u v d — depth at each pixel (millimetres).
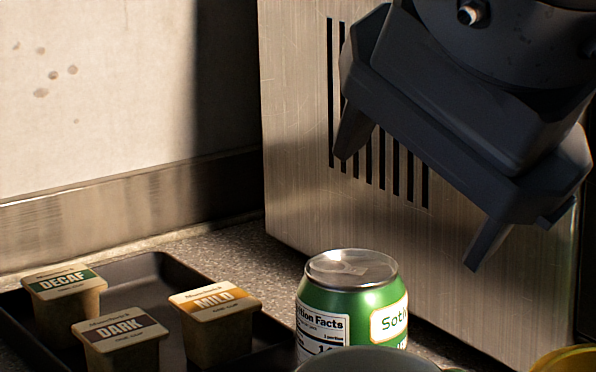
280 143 911
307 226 902
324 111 846
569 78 407
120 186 959
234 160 1018
